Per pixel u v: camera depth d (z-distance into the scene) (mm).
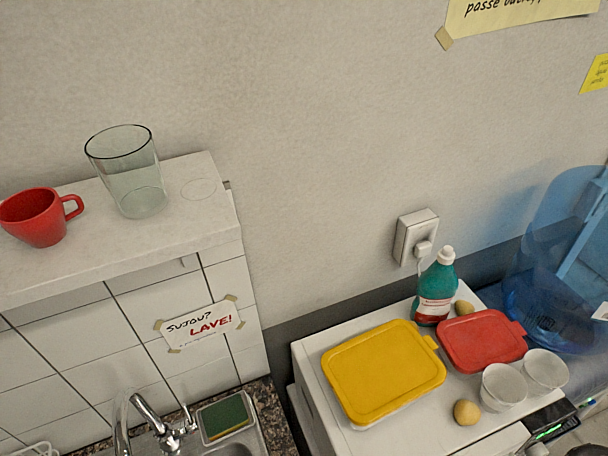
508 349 744
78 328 682
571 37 689
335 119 615
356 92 598
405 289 1032
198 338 820
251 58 508
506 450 693
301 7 491
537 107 772
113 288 653
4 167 481
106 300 665
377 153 693
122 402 640
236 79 518
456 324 788
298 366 821
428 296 782
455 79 653
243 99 539
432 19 568
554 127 832
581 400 951
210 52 485
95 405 841
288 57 525
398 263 941
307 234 758
